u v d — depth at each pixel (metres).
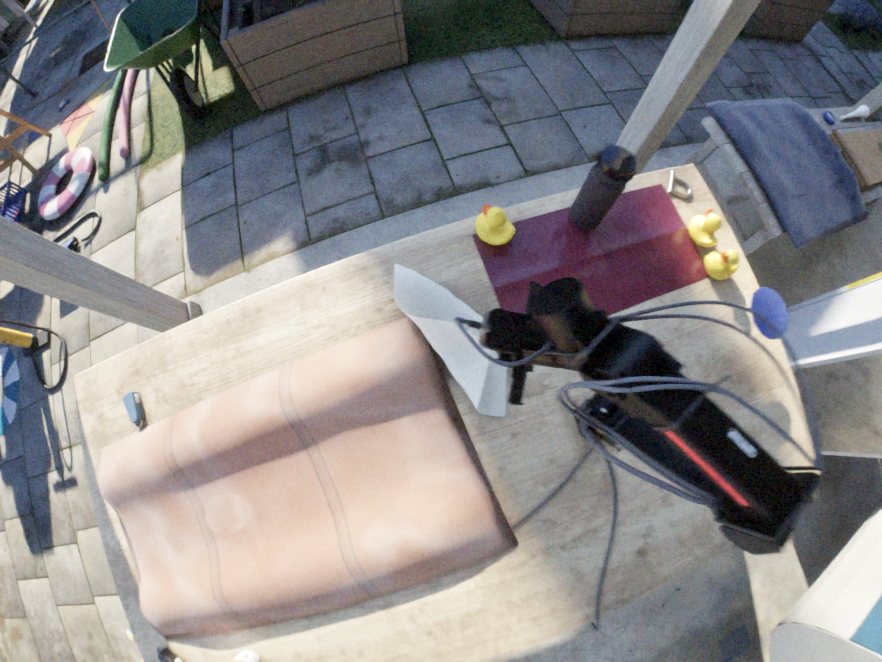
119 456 0.582
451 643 0.548
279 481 0.604
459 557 0.563
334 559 0.539
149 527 0.573
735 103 1.208
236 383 0.656
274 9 1.252
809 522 1.225
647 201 0.733
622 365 0.332
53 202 1.592
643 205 0.731
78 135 1.808
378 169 1.621
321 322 0.681
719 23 0.659
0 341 1.205
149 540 0.569
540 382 0.653
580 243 0.710
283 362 0.665
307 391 0.595
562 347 0.391
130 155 1.720
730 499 0.327
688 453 0.318
